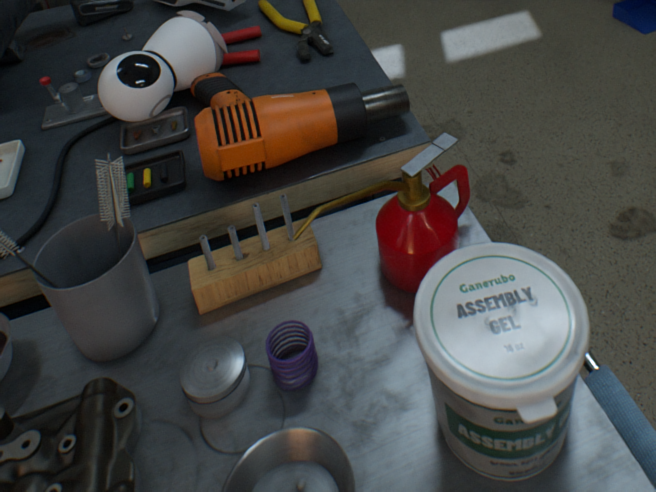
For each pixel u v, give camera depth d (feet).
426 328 1.267
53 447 1.397
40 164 2.407
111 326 1.580
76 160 2.408
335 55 2.932
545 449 1.271
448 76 7.876
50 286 1.613
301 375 1.511
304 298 1.759
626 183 5.969
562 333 1.229
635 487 1.282
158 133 2.499
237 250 1.765
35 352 1.686
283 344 1.598
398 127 2.407
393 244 1.686
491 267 1.382
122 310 1.584
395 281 1.747
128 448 1.417
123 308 1.584
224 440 1.438
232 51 3.057
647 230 5.451
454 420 1.267
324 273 1.829
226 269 1.754
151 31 3.331
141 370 1.611
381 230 1.728
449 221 1.722
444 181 1.810
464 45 8.513
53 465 1.372
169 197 2.177
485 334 1.242
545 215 5.708
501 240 5.500
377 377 1.537
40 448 1.379
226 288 1.741
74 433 1.425
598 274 5.101
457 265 1.395
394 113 2.351
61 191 2.257
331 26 3.193
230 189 2.184
